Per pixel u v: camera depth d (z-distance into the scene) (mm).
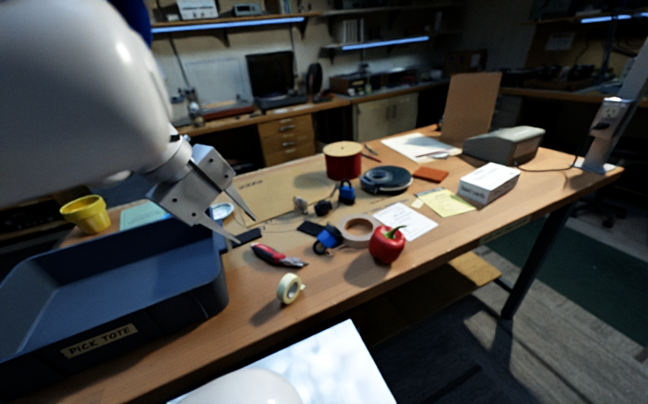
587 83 1693
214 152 382
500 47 2575
